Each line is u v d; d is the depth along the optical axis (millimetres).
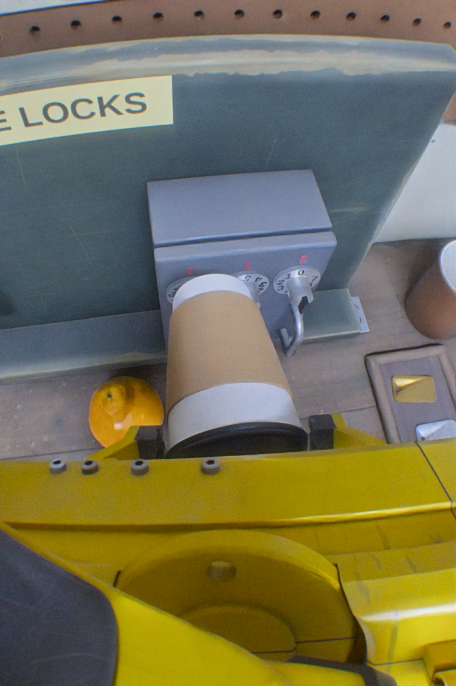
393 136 300
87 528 123
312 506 123
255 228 293
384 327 508
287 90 254
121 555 113
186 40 237
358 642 100
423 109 279
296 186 311
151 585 95
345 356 490
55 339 459
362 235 413
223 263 293
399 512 118
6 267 366
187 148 286
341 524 118
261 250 288
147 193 303
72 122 249
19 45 245
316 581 93
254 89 251
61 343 458
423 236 571
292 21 263
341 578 95
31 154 265
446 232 569
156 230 288
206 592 95
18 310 432
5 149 256
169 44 234
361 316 508
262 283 317
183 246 284
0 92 220
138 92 239
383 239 564
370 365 477
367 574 95
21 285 394
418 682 92
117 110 248
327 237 294
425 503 118
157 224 290
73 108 240
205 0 243
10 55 250
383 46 249
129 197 319
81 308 451
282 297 350
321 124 283
